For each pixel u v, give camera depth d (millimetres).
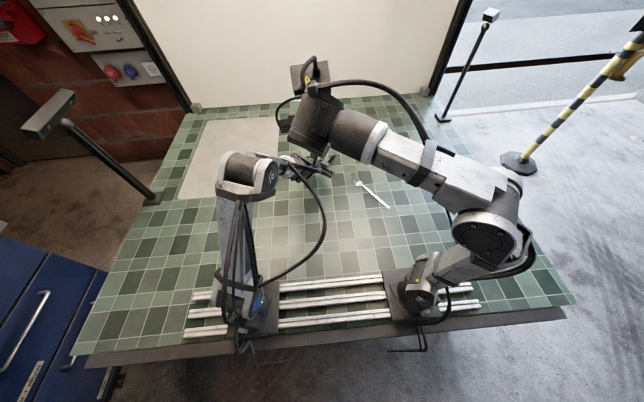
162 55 952
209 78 1059
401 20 935
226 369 1174
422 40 1004
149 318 599
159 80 1468
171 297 629
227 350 555
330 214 774
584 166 1929
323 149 312
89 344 568
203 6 844
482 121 2329
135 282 656
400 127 1042
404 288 539
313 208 791
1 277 746
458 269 351
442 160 259
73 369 922
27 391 778
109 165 667
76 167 2092
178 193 847
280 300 616
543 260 661
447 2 899
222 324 586
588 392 1083
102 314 608
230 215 378
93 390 988
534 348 1190
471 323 574
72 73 1452
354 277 627
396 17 925
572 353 1173
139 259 697
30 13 1201
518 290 615
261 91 1132
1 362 725
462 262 335
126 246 724
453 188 240
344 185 848
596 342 1198
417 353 1191
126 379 1161
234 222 336
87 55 1383
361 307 600
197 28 898
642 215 1637
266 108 1164
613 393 1079
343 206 792
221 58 994
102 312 611
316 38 962
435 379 1127
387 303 604
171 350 558
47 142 1991
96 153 631
